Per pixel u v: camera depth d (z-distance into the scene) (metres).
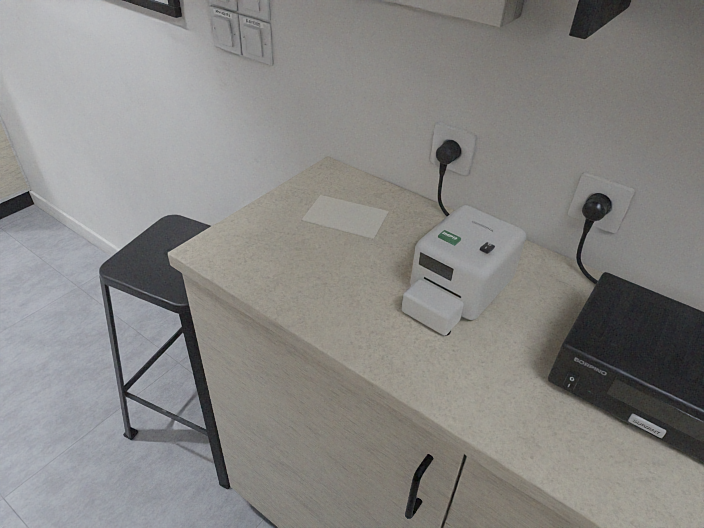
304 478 1.085
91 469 1.556
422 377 0.733
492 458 0.648
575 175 0.861
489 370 0.746
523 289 0.874
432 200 1.061
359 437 0.853
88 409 1.706
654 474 0.637
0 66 2.000
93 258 2.254
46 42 1.694
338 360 0.752
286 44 1.092
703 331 0.699
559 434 0.674
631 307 0.728
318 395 0.866
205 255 0.911
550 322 0.820
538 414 0.695
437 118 0.963
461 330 0.801
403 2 0.813
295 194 1.060
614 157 0.809
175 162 1.587
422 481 0.802
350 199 1.053
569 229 0.915
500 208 0.978
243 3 1.088
